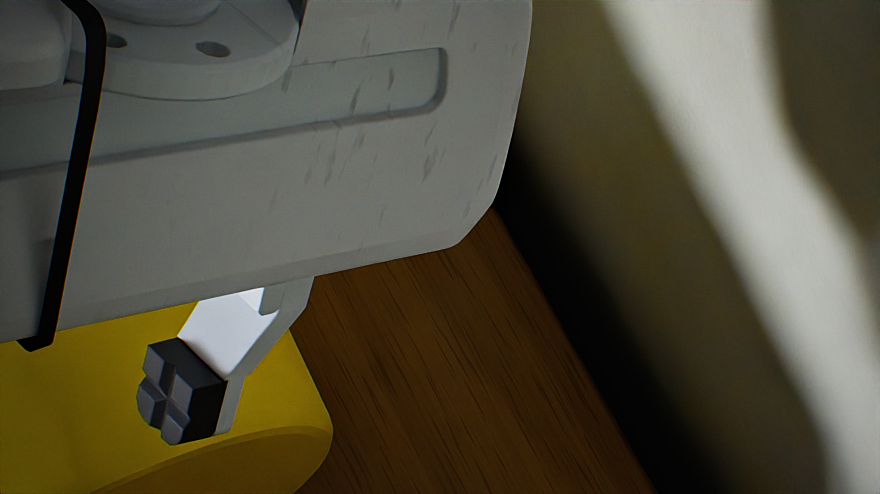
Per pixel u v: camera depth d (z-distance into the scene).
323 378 0.717
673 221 0.643
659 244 0.665
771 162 0.549
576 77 0.675
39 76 0.371
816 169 0.523
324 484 0.700
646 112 0.626
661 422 0.744
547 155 0.742
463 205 0.489
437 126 0.469
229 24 0.412
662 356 0.711
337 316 0.728
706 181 0.601
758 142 0.552
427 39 0.451
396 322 0.727
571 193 0.734
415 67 0.458
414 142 0.467
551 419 0.711
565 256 0.774
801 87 0.511
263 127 0.436
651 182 0.647
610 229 0.708
